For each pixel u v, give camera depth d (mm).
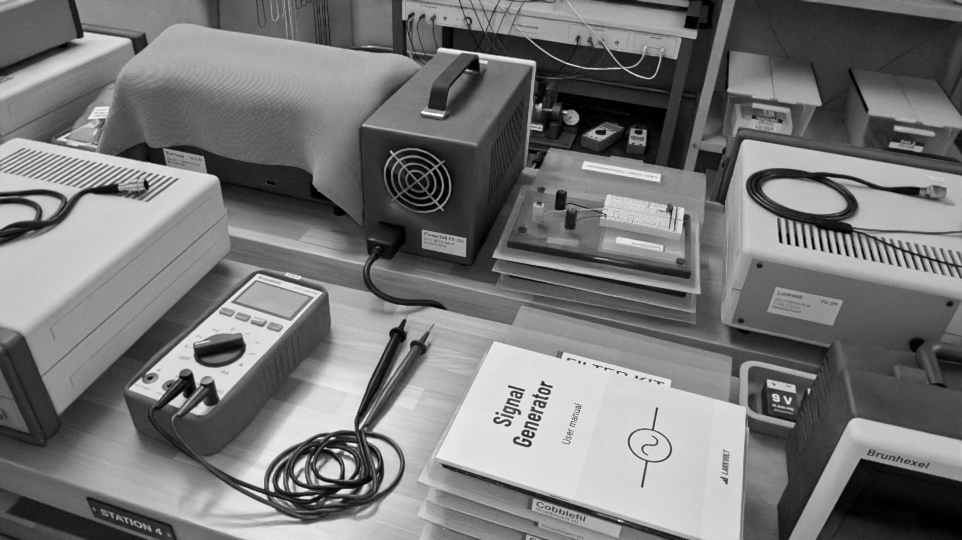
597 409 510
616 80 3085
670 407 515
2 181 683
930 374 460
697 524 435
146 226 631
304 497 535
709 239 865
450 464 466
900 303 634
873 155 826
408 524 520
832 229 682
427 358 667
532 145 2659
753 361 649
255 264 835
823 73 2823
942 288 618
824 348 708
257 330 623
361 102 784
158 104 832
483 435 485
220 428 553
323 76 806
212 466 510
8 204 649
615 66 3053
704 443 488
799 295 659
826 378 507
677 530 430
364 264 787
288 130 802
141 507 521
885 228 694
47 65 936
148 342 665
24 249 593
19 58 912
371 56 860
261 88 790
